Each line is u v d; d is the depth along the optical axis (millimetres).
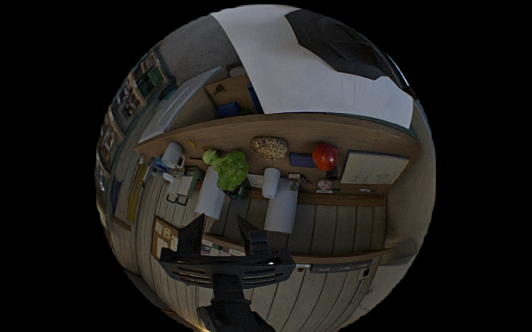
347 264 385
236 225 766
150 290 469
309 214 704
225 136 444
